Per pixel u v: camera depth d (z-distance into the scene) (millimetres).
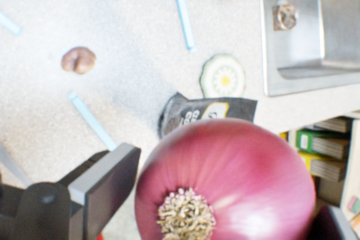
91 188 62
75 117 392
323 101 658
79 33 368
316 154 1233
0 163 349
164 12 420
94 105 402
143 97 435
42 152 378
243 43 503
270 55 537
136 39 410
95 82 395
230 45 490
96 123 400
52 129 379
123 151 85
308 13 805
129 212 1464
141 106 437
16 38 327
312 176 1394
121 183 82
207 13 455
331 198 1385
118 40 397
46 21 342
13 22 313
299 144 1255
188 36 439
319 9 828
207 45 469
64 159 396
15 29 316
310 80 613
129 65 414
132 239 1509
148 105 442
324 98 658
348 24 747
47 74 360
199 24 453
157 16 417
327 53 853
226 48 488
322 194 1449
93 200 63
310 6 804
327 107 673
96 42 383
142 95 434
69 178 69
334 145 1066
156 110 451
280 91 569
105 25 383
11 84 338
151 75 434
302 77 605
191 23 446
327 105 671
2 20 303
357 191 984
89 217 63
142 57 421
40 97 362
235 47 496
